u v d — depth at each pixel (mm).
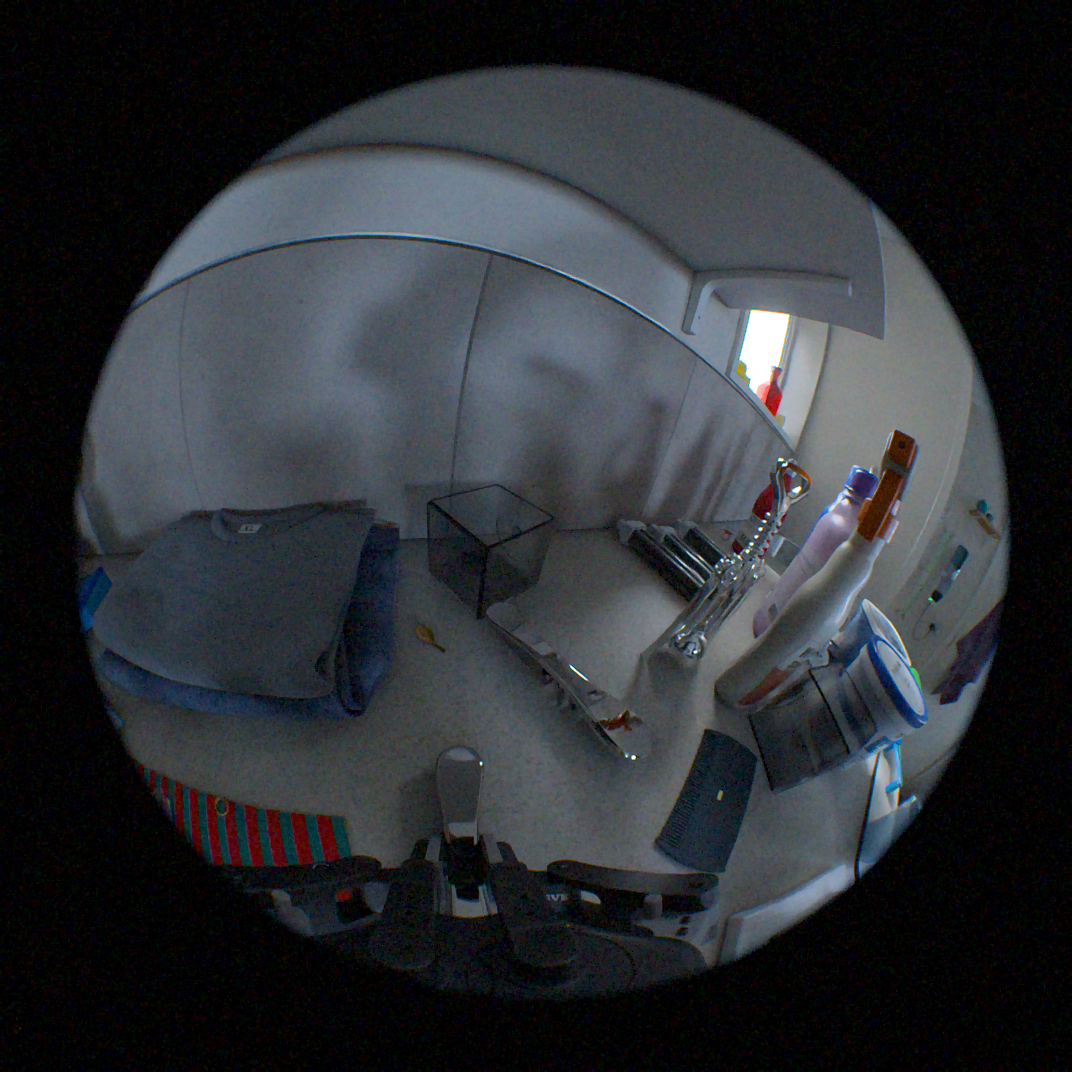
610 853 65
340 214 60
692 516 494
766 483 633
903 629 448
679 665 192
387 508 231
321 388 144
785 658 119
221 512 127
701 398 320
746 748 116
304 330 109
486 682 154
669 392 291
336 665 105
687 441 359
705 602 166
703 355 286
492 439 241
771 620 216
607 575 289
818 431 555
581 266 170
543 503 312
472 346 182
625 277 188
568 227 138
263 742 60
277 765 55
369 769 82
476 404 215
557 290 175
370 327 136
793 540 697
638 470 348
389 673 138
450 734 117
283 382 122
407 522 250
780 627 128
